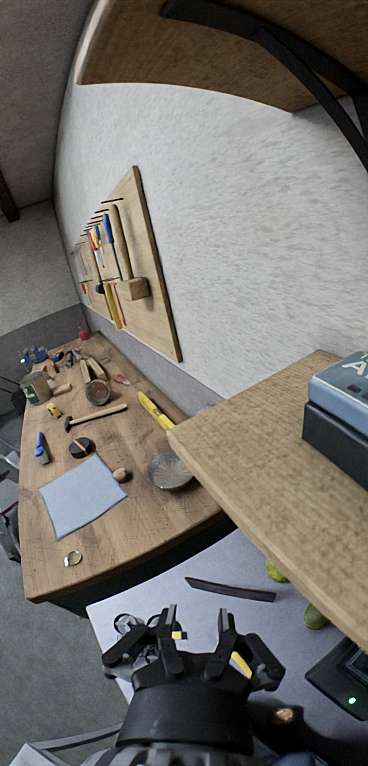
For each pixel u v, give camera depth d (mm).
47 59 360
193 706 57
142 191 544
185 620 360
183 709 54
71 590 469
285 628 305
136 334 1109
